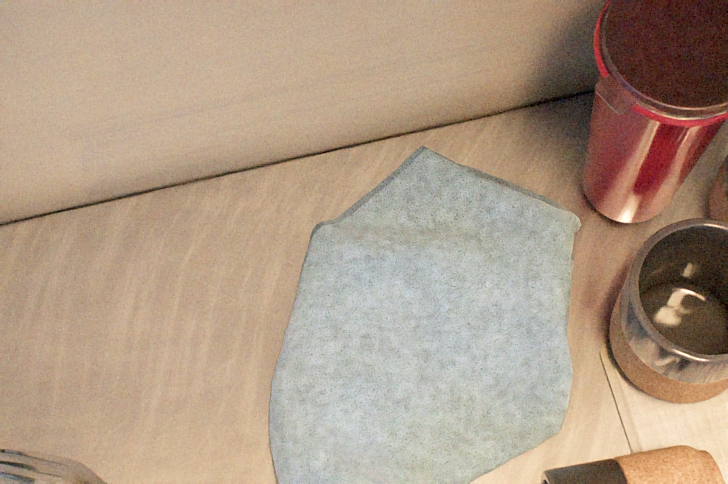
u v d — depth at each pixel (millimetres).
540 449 863
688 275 872
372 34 819
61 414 866
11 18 720
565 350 858
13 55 749
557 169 928
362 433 849
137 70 792
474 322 876
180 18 757
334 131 912
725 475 856
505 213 896
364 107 894
